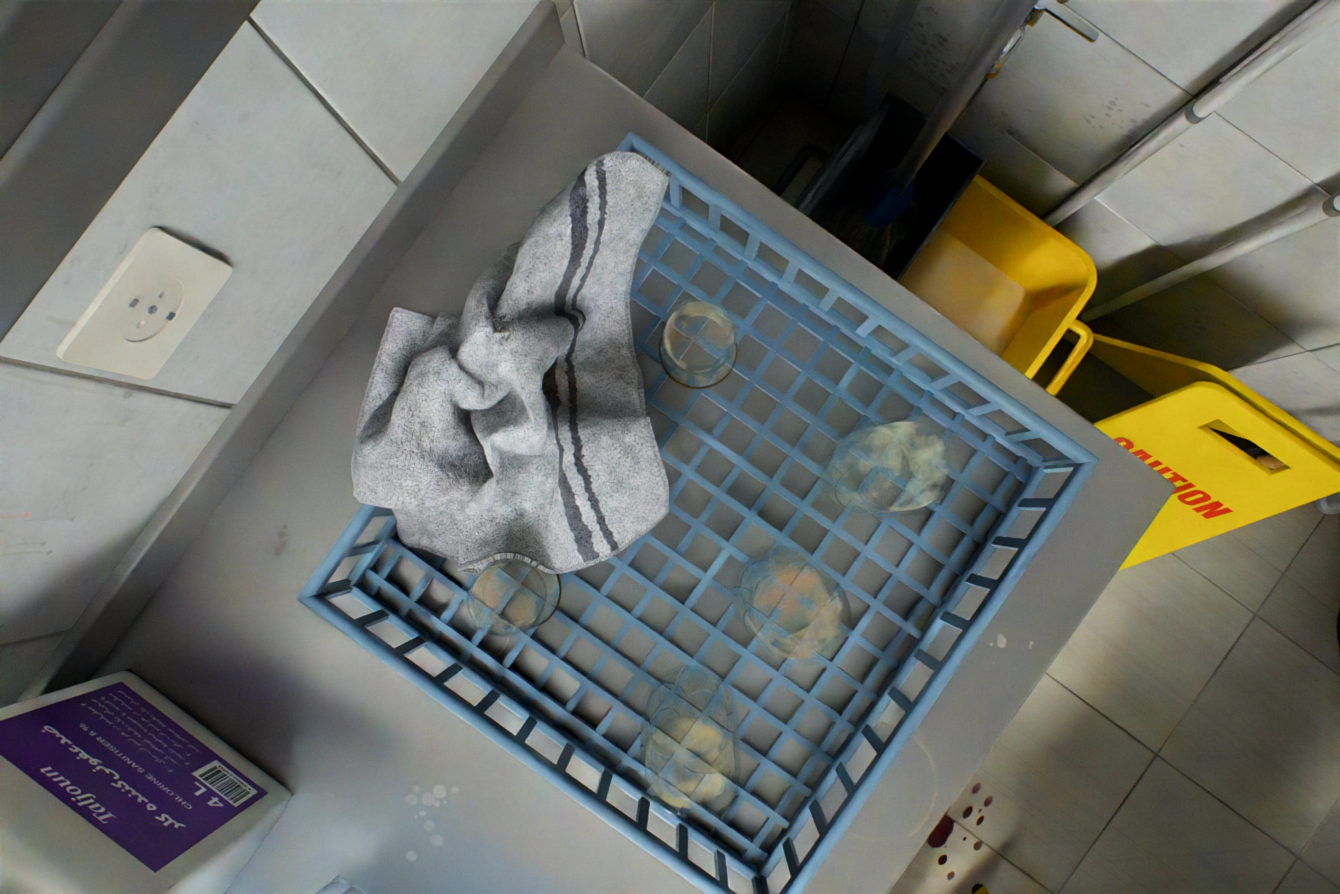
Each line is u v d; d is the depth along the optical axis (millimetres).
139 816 575
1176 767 1615
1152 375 1356
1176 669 1620
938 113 924
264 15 448
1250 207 1141
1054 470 693
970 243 1505
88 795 562
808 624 726
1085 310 1643
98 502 594
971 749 723
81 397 512
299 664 724
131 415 565
